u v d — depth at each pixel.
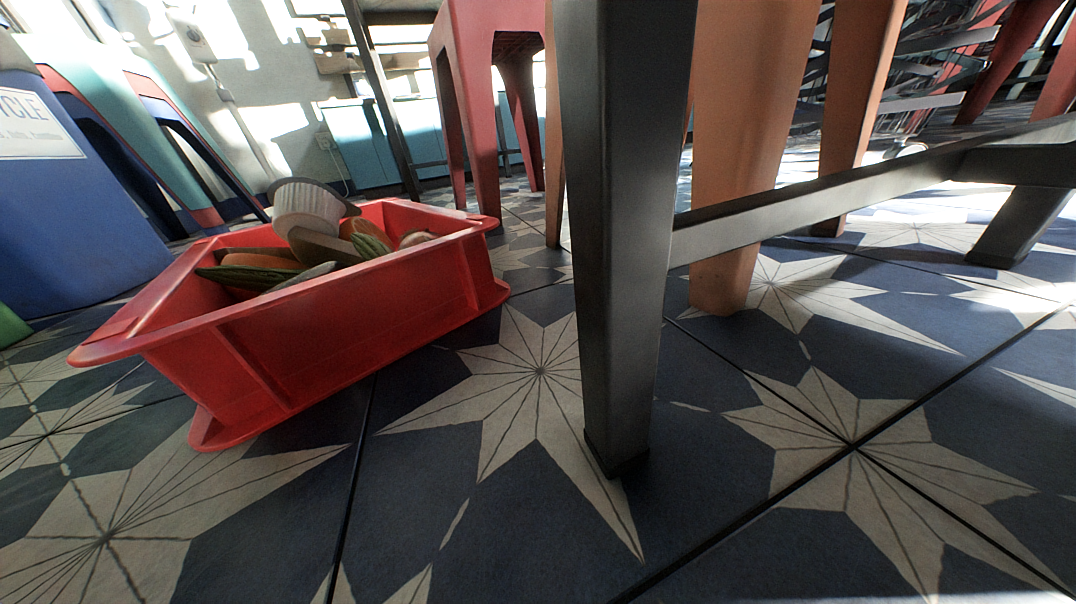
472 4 0.543
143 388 0.306
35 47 0.694
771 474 0.161
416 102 1.409
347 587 0.141
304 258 0.434
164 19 1.261
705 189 0.264
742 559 0.132
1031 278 0.281
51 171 0.545
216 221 0.933
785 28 0.197
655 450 0.181
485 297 0.376
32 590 0.157
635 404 0.142
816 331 0.254
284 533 0.166
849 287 0.305
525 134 0.966
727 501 0.152
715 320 0.285
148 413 0.270
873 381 0.204
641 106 0.077
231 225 1.324
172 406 0.275
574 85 0.083
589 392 0.153
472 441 0.202
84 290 0.554
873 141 1.121
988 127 1.070
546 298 0.366
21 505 0.203
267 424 0.234
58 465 0.230
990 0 0.934
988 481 0.146
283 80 1.472
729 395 0.209
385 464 0.195
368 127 1.383
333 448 0.212
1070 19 1.659
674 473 0.168
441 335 0.321
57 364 0.376
